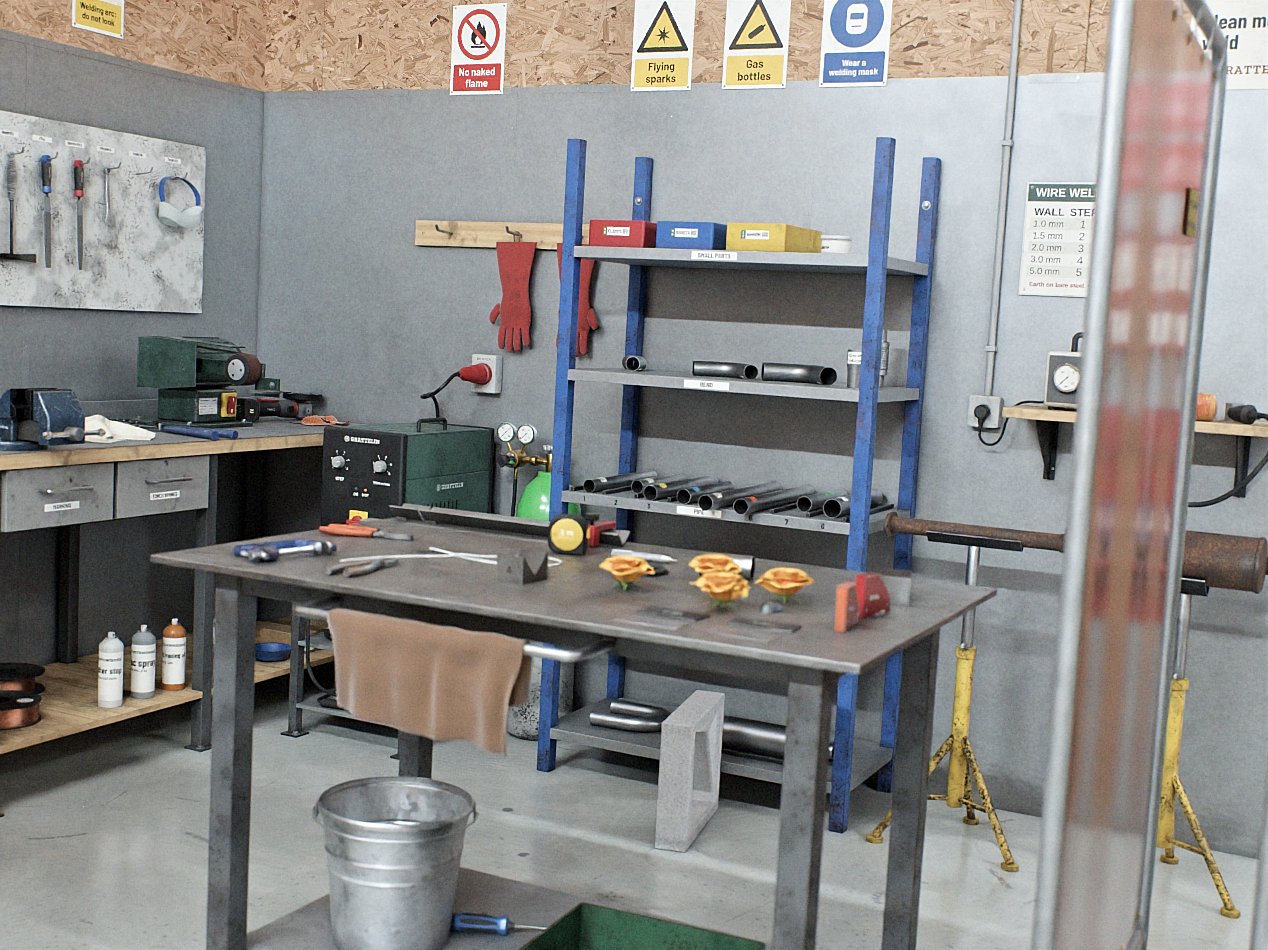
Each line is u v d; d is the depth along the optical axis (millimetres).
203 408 4606
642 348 4615
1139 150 1836
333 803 2774
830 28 4280
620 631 2146
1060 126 4017
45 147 4368
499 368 4823
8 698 3960
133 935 3077
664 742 3720
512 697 2221
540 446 4799
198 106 4926
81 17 4463
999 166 4096
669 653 2203
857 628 2240
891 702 4286
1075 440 1682
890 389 4008
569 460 4264
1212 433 3898
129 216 4678
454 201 4883
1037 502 4110
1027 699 4157
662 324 4579
